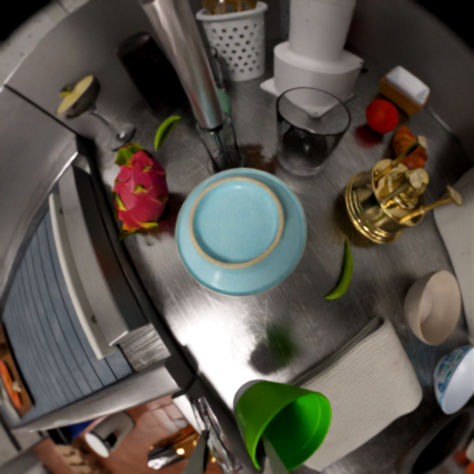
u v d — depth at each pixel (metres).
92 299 0.194
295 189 0.219
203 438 0.104
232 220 0.163
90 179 0.247
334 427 0.197
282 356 0.224
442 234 0.173
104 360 0.248
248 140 0.227
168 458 0.792
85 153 0.252
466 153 0.145
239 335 0.232
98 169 0.271
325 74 0.136
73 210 0.202
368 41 0.137
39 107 0.127
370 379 0.189
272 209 0.156
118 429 1.085
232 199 0.163
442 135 0.161
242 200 0.161
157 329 0.231
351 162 0.204
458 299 0.139
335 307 0.213
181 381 0.208
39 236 0.282
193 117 0.239
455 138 0.148
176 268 0.244
